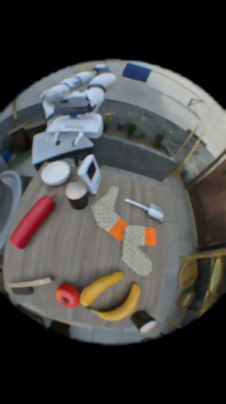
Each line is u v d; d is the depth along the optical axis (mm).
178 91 435
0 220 191
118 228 274
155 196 373
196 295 565
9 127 686
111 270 216
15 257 152
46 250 200
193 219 1330
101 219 268
